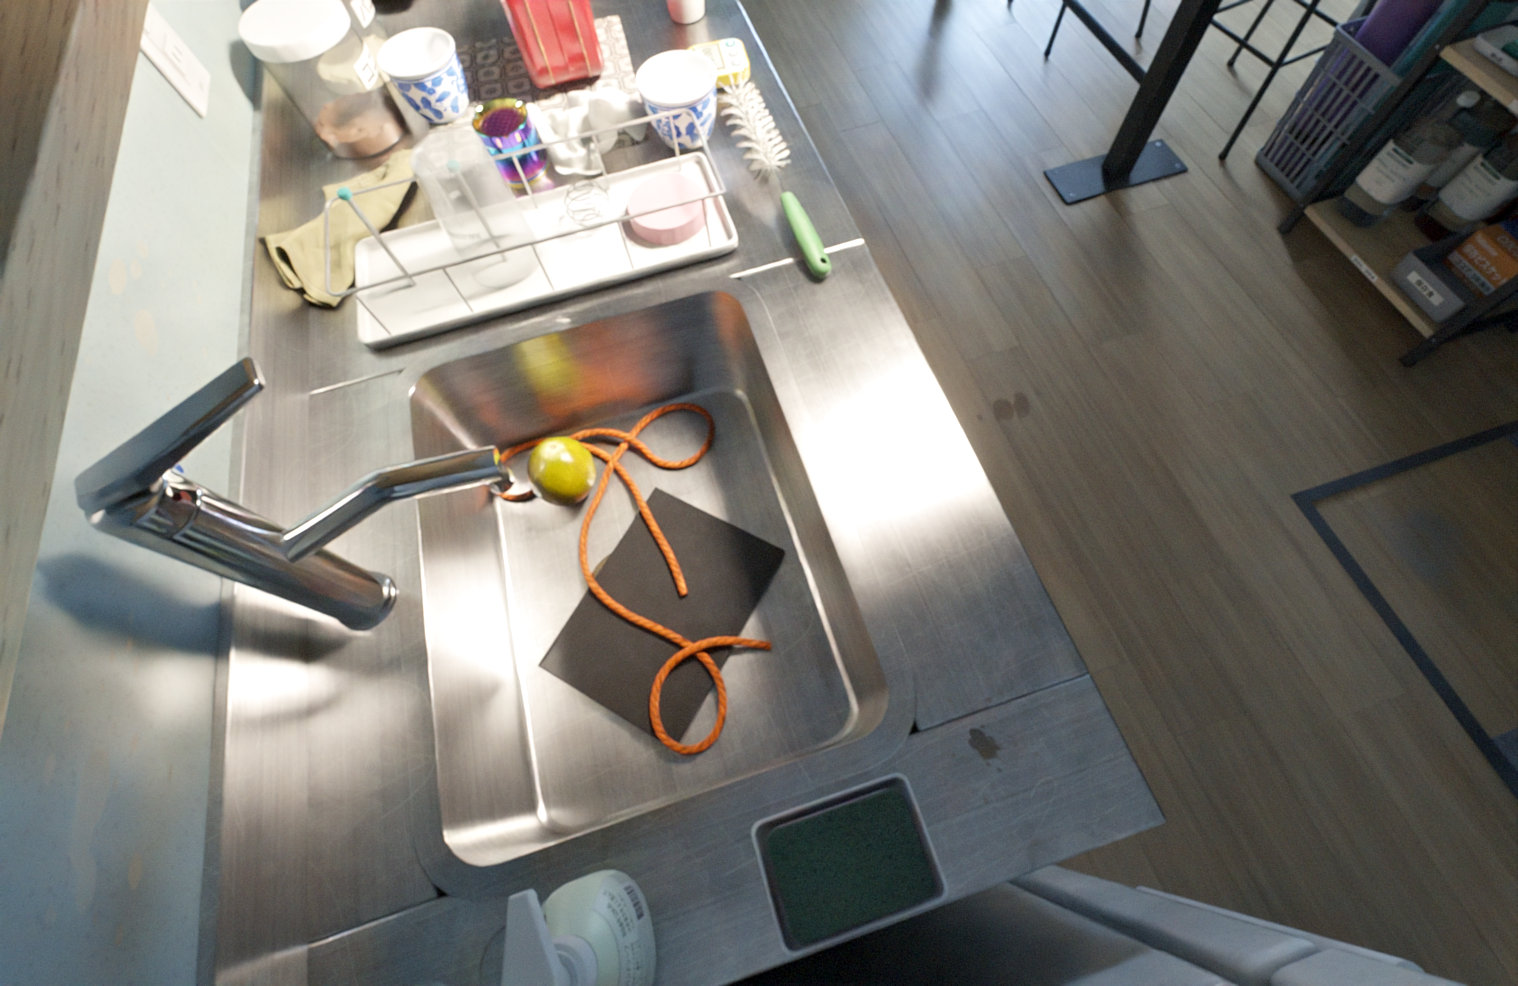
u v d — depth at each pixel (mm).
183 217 565
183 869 390
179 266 541
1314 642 1301
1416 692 1252
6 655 131
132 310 479
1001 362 1631
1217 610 1339
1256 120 1957
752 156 722
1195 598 1352
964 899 739
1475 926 1091
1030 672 501
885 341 644
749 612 688
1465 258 1516
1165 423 1532
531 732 657
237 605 478
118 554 410
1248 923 426
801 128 787
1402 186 1509
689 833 466
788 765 480
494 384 706
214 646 461
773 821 457
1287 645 1302
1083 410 1559
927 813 463
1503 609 1309
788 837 430
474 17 929
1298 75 2034
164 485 358
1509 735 1206
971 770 474
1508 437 1467
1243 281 1700
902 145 1995
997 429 1550
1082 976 431
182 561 392
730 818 469
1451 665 1269
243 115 711
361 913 455
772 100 813
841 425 605
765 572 706
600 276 696
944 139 1996
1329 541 1386
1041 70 2113
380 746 503
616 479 777
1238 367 1587
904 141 2002
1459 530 1383
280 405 601
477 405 725
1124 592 1365
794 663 673
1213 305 1672
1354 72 1590
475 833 510
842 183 1938
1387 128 1603
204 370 534
